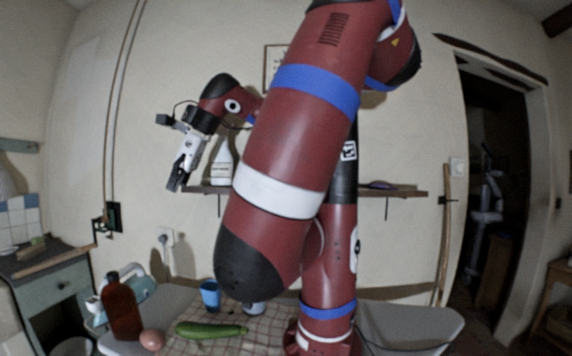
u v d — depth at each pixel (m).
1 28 0.344
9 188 0.512
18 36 0.442
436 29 0.601
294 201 0.170
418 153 0.639
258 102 0.510
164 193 0.716
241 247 0.186
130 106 0.720
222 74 0.433
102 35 0.730
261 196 0.171
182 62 0.695
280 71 0.168
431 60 0.614
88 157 0.749
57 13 0.608
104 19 0.729
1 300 0.278
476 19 0.568
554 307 0.547
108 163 0.738
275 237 0.179
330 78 0.143
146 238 0.731
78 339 0.674
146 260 0.736
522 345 0.550
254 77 0.676
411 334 0.365
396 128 0.643
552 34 0.458
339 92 0.147
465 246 2.148
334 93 0.146
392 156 0.648
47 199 0.796
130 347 0.304
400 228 0.653
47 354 0.509
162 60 0.702
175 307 0.505
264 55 0.658
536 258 0.600
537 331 0.488
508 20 0.536
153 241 0.729
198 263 0.716
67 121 0.761
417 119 0.634
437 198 0.637
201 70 0.690
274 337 0.419
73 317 0.763
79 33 0.749
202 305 0.537
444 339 0.310
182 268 0.722
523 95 0.695
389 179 0.652
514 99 1.491
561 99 0.514
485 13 0.555
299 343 0.351
